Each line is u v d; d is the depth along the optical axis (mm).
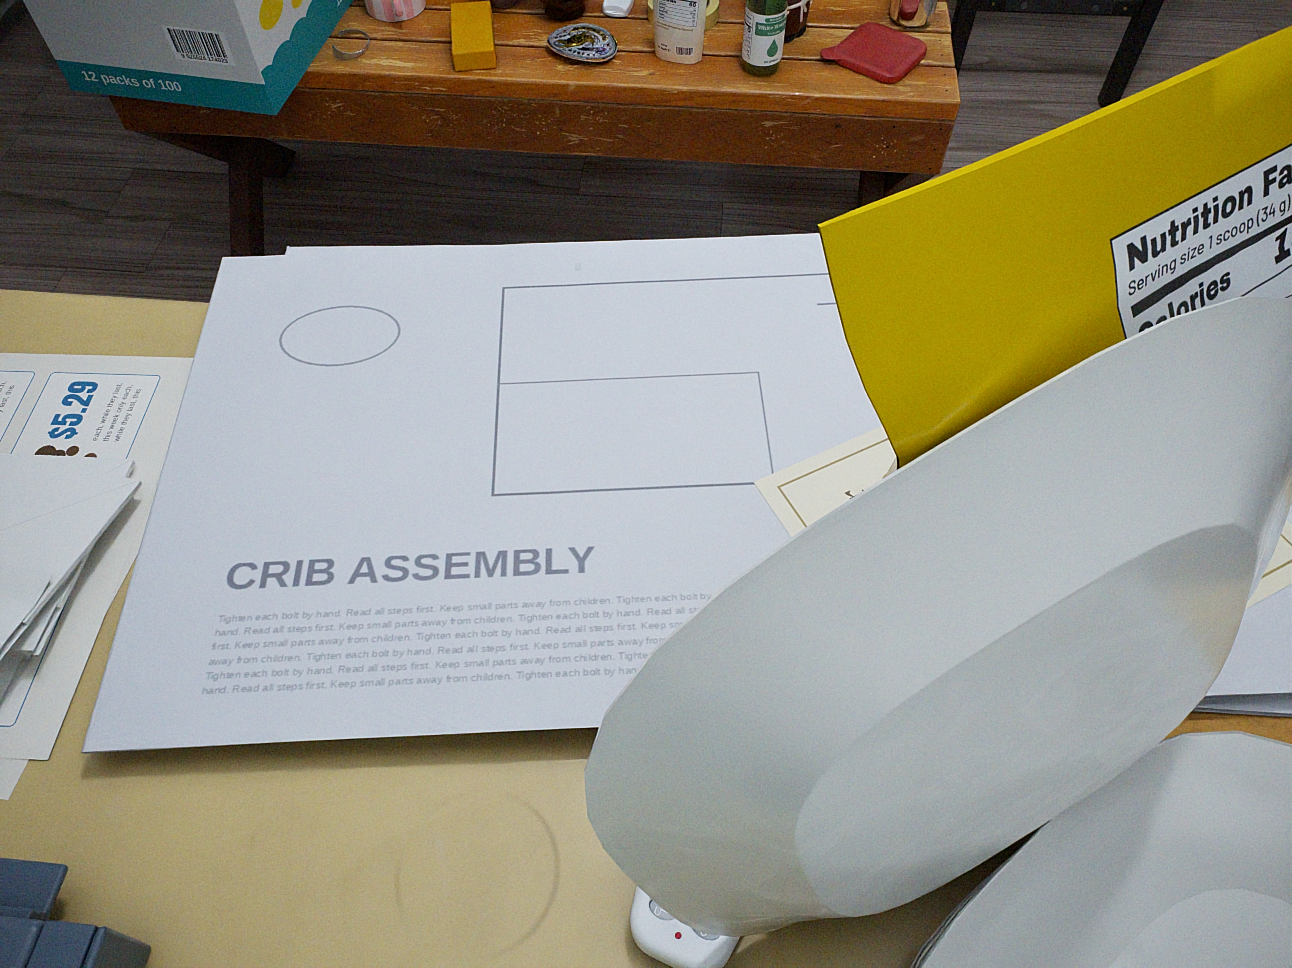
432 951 358
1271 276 254
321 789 392
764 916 315
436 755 400
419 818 385
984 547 220
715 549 434
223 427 478
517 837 381
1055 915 333
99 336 532
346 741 403
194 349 526
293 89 1387
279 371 498
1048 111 2123
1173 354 220
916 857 299
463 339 508
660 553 433
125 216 1957
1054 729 279
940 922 362
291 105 1470
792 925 362
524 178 2012
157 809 388
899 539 215
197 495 456
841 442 466
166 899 369
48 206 1976
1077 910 336
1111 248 216
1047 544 223
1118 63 2047
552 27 1471
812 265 534
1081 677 262
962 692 235
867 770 241
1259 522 254
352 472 461
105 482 462
